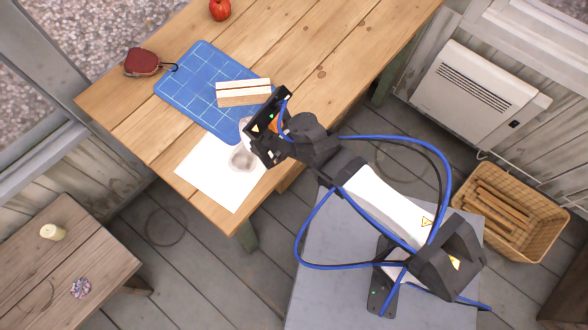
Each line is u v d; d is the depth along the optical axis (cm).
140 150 106.7
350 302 102.0
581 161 155.7
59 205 133.5
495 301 166.6
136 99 111.8
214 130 108.3
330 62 116.1
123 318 164.0
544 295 167.7
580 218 178.3
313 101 111.8
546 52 130.5
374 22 120.7
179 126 109.1
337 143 75.3
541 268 171.2
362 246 106.7
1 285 125.4
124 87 113.0
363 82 113.9
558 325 154.7
